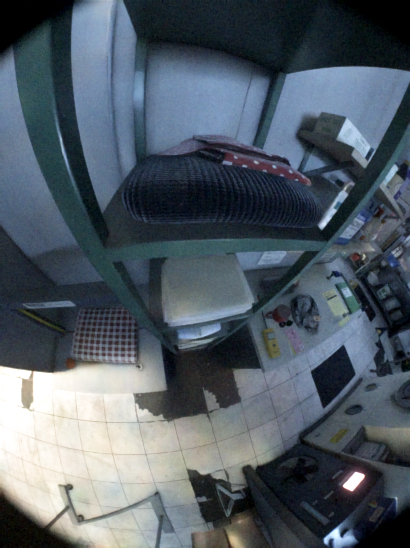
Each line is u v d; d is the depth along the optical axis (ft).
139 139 0.770
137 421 2.664
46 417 1.624
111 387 1.460
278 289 1.058
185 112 0.731
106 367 1.609
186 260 1.437
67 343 1.602
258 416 3.235
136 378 1.639
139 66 0.318
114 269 0.436
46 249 1.259
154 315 1.275
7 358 0.581
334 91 0.487
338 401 3.439
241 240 0.478
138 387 1.569
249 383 3.895
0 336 0.575
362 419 1.842
